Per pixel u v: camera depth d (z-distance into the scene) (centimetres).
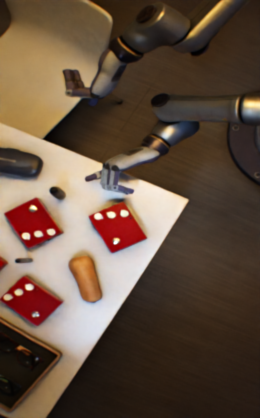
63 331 114.5
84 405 183.3
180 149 196.6
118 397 183.7
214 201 193.7
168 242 191.8
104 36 130.1
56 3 131.2
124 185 119.0
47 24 145.1
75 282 116.1
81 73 153.1
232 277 189.6
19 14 145.4
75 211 118.3
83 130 198.2
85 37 139.3
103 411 182.9
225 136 197.1
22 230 114.1
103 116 198.9
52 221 114.3
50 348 111.5
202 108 97.4
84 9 125.9
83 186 119.1
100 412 182.9
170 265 190.6
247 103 90.8
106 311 115.0
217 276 189.7
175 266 190.5
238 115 93.2
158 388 184.0
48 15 139.6
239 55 202.0
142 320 187.8
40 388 112.6
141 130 197.9
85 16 128.6
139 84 200.6
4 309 115.4
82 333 114.4
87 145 197.3
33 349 113.2
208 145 196.7
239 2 76.3
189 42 79.7
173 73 201.1
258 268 189.9
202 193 194.1
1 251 117.3
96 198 118.7
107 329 187.5
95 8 122.5
